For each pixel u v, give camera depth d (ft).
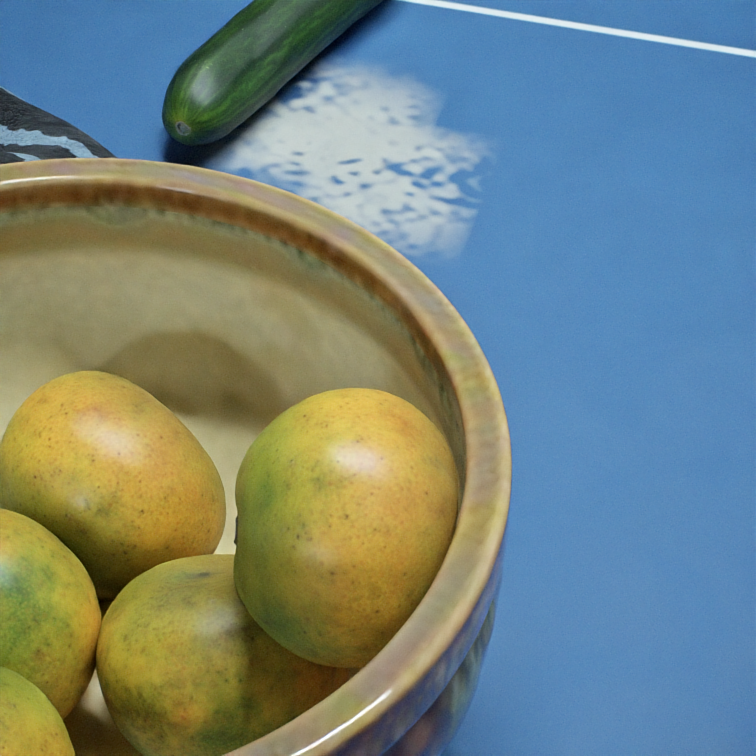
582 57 3.264
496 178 3.062
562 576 2.544
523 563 2.558
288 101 3.186
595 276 2.916
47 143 2.966
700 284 2.905
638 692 2.425
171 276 2.480
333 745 1.853
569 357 2.805
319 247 2.329
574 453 2.685
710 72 3.237
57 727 2.031
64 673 2.197
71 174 2.385
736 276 2.917
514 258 2.942
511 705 2.412
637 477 2.656
